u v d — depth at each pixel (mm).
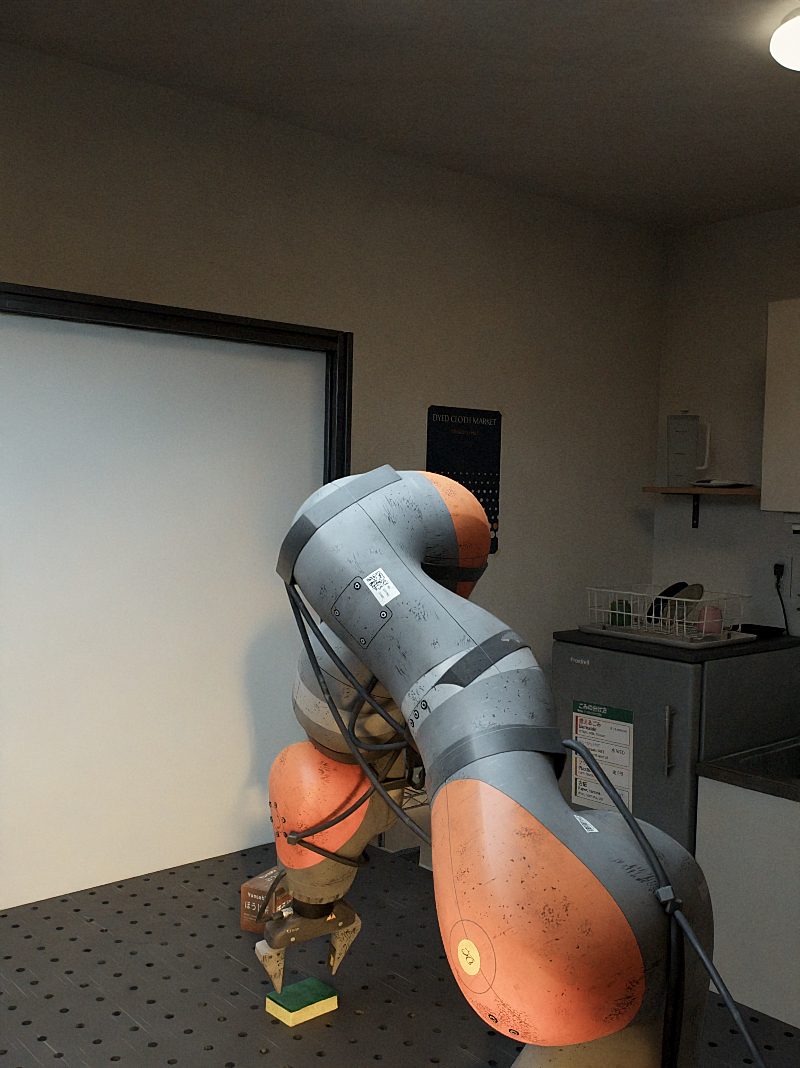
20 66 2078
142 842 1888
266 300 2478
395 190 2711
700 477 3370
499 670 929
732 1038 1376
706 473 3353
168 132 2292
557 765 928
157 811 1905
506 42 2007
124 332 1811
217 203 2379
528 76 2171
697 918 830
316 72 2177
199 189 2348
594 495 3298
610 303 3296
